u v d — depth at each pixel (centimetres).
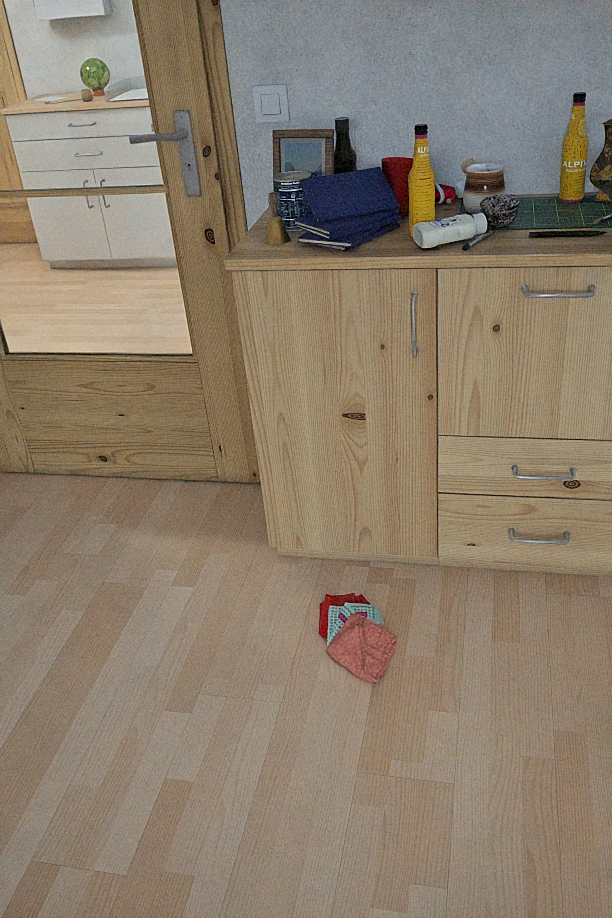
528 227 177.3
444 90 191.5
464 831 154.8
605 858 148.1
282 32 191.9
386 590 213.2
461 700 181.0
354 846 154.2
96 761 175.5
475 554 206.8
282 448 201.6
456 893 145.0
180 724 182.0
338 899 145.9
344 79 194.6
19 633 211.4
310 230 180.7
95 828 162.0
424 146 168.1
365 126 199.2
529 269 166.2
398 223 185.1
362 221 177.6
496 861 149.3
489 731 173.4
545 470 190.0
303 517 211.6
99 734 181.6
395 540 209.6
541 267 165.6
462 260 167.0
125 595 220.4
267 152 207.2
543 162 195.5
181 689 190.6
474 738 172.3
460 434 189.5
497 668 187.8
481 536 203.5
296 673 191.8
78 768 174.4
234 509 249.7
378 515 206.5
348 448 197.7
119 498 260.2
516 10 180.2
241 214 215.7
